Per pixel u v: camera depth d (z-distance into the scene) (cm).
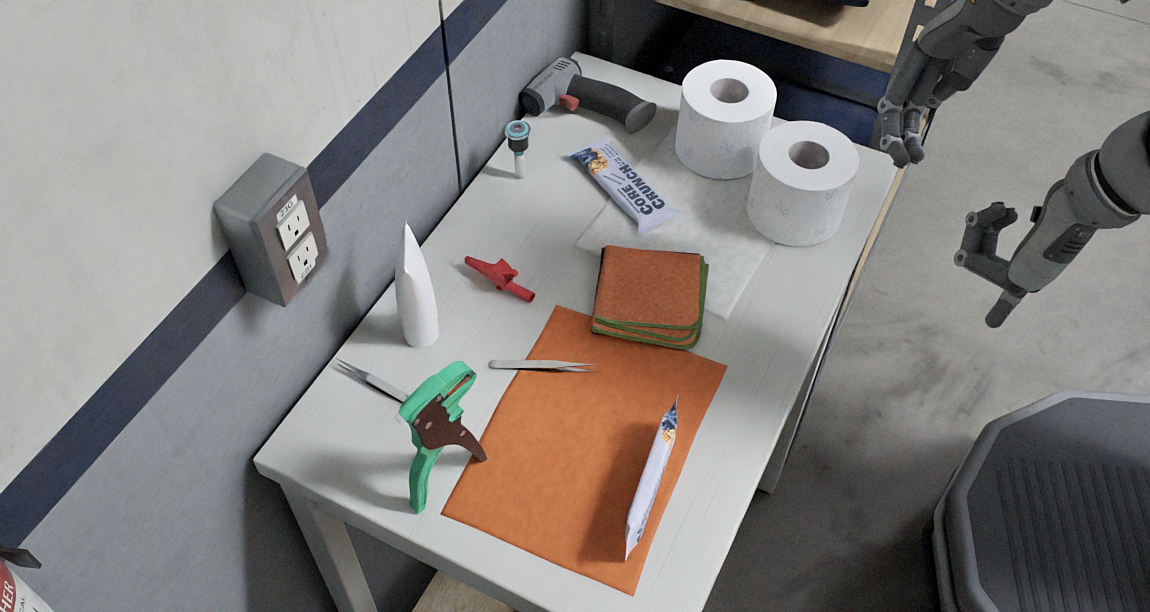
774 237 120.0
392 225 114.0
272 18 81.9
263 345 98.9
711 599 182.9
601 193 125.3
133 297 79.2
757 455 103.2
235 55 79.5
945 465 199.4
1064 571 158.7
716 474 101.9
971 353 215.6
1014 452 171.5
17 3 60.2
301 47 86.8
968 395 209.2
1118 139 78.0
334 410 106.4
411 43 103.1
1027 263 86.9
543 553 96.7
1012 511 164.9
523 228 121.8
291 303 100.7
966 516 164.4
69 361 75.4
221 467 100.2
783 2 133.9
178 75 74.7
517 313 114.1
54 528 80.8
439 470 102.1
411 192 115.2
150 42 71.0
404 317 106.9
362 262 110.9
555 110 134.4
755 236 121.0
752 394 107.7
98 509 85.0
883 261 230.9
